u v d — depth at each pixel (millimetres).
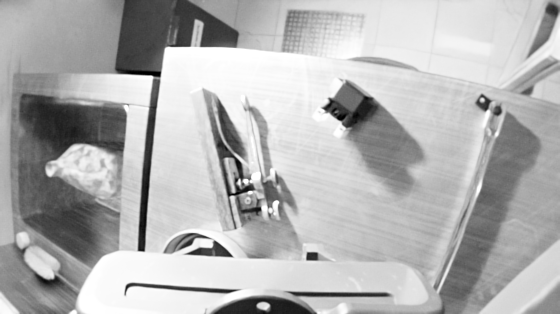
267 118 449
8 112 858
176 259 199
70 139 982
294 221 456
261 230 484
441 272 353
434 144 351
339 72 390
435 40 999
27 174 886
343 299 168
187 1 1024
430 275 376
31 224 882
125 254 201
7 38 778
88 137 1038
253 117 459
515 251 320
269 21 1287
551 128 280
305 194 441
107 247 838
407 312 138
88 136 1037
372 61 453
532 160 297
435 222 364
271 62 432
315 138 421
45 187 951
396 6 1038
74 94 656
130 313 146
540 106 282
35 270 769
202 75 489
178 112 522
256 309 145
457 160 341
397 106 364
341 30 1153
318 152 423
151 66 1051
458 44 963
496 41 894
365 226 408
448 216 356
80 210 1040
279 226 468
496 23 880
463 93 324
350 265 199
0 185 898
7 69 812
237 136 477
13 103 816
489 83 937
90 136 1044
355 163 402
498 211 325
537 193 299
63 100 912
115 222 995
